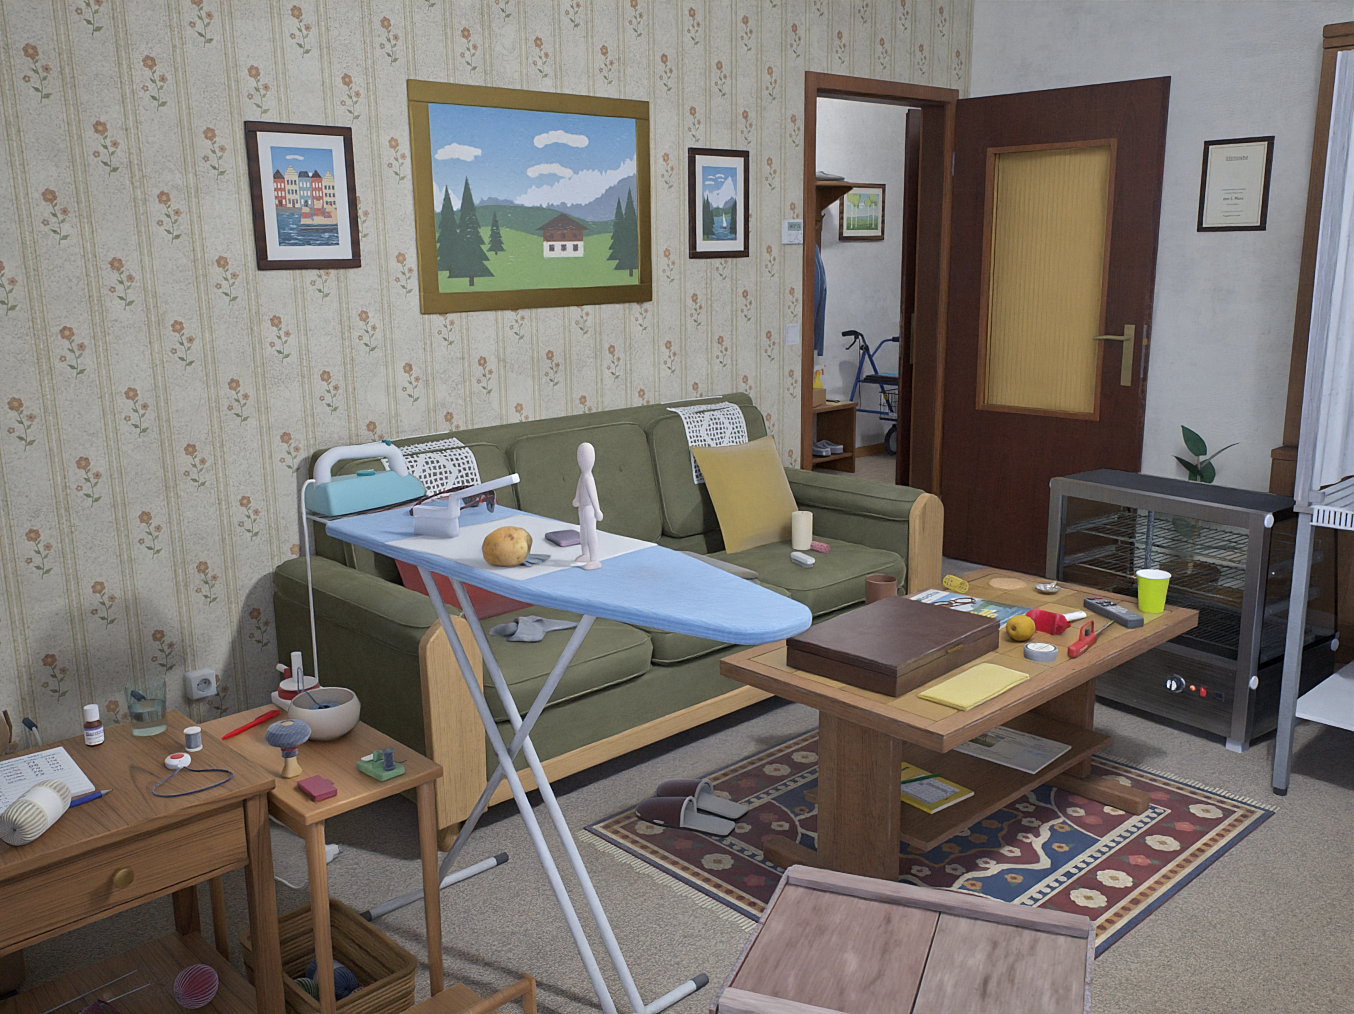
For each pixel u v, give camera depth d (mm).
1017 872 2794
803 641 2616
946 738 2291
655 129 4084
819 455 7442
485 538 2107
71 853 1770
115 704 3130
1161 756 3420
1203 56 4549
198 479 3189
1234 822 3021
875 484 4169
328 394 3407
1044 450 5103
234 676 3341
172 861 1895
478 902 2711
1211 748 3470
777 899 1476
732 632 1774
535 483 3675
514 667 2974
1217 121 4548
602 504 3832
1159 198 4624
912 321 5717
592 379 4057
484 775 2900
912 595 3175
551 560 2156
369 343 3471
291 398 3333
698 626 1804
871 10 4749
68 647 3029
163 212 3030
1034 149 4916
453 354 3669
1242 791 3202
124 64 2919
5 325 2827
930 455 5514
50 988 2152
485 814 3127
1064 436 5029
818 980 1317
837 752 2641
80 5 2837
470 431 3642
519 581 2028
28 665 2972
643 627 3325
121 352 3010
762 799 3172
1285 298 4470
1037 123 4893
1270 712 3476
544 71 3744
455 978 2434
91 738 2103
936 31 5049
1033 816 3061
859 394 7838
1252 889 2727
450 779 2833
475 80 3582
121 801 1899
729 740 3565
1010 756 2951
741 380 4556
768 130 4456
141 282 3018
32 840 1759
